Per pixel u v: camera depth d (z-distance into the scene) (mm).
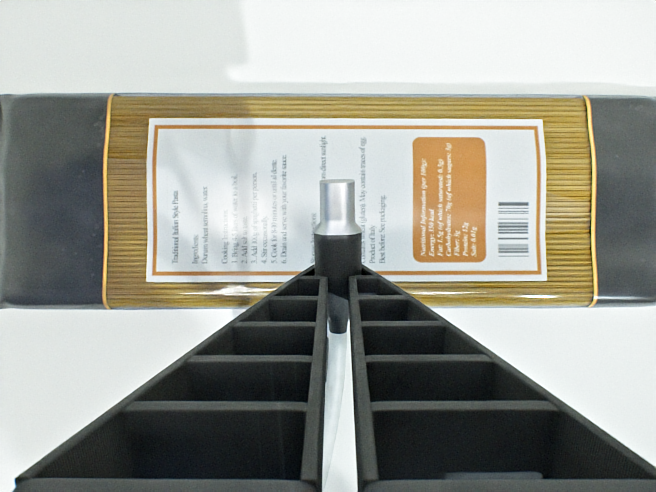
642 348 250
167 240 230
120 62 252
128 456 82
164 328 247
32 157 228
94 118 232
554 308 251
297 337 111
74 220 229
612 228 233
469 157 231
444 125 234
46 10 253
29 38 252
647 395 249
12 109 232
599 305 235
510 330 250
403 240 232
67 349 246
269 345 111
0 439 243
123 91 252
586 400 249
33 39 252
